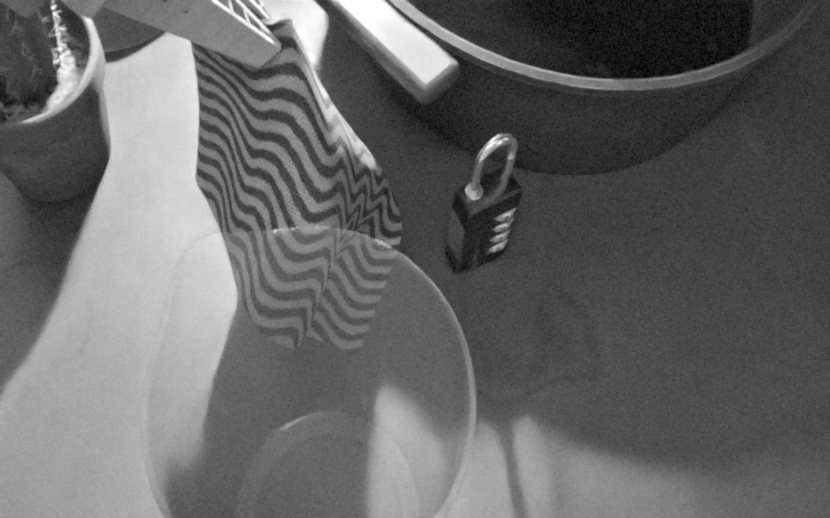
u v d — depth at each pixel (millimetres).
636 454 417
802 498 411
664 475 412
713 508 406
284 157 329
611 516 401
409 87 401
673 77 403
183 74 515
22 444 400
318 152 331
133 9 261
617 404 429
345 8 417
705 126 521
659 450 418
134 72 513
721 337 451
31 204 464
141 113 499
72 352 424
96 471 396
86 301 438
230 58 314
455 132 490
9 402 409
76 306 436
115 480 394
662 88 402
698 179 501
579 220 482
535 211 483
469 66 422
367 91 518
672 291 463
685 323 454
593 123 438
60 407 410
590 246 474
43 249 451
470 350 438
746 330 454
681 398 433
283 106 321
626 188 495
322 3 424
